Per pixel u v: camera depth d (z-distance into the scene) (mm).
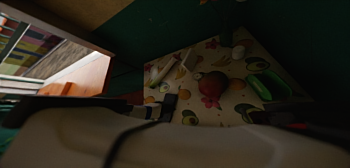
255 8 403
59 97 83
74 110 81
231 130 74
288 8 273
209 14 470
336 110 140
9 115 67
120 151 51
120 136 54
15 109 69
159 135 58
